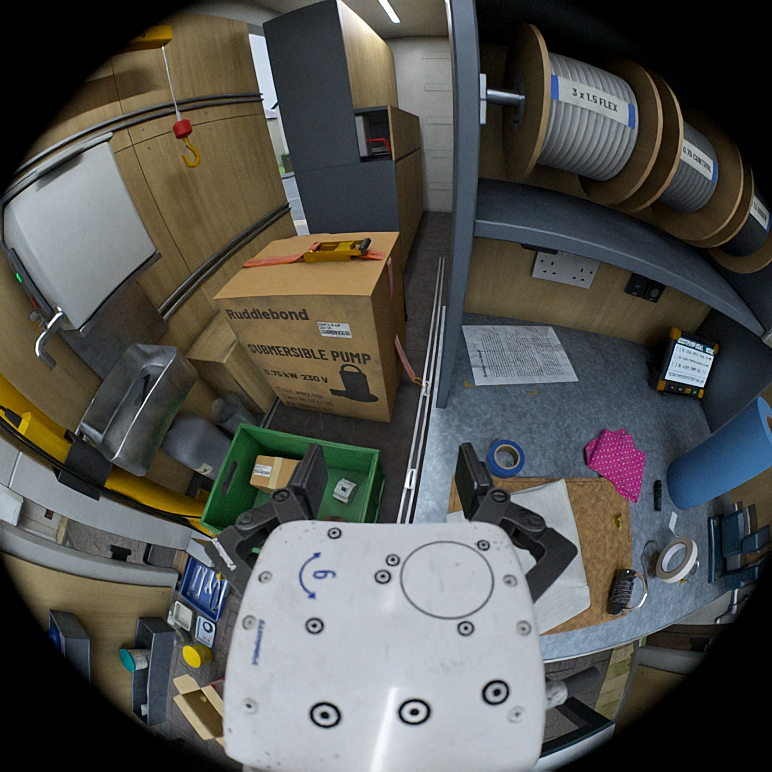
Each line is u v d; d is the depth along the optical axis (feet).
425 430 2.627
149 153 1.108
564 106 0.374
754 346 0.532
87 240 0.655
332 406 2.675
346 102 2.145
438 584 0.209
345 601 0.192
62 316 0.645
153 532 1.547
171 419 1.356
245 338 2.016
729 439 0.497
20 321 0.502
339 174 3.098
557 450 1.224
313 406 2.785
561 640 0.618
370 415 2.649
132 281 1.067
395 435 2.626
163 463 2.037
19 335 0.511
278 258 1.892
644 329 1.493
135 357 1.635
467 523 0.294
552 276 1.463
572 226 0.653
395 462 2.451
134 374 1.644
